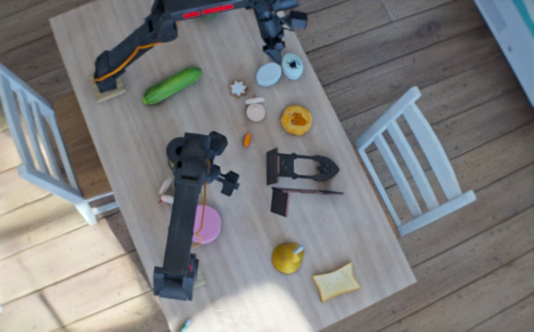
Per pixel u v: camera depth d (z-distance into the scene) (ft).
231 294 5.461
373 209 5.785
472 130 8.784
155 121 5.805
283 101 5.977
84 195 6.525
